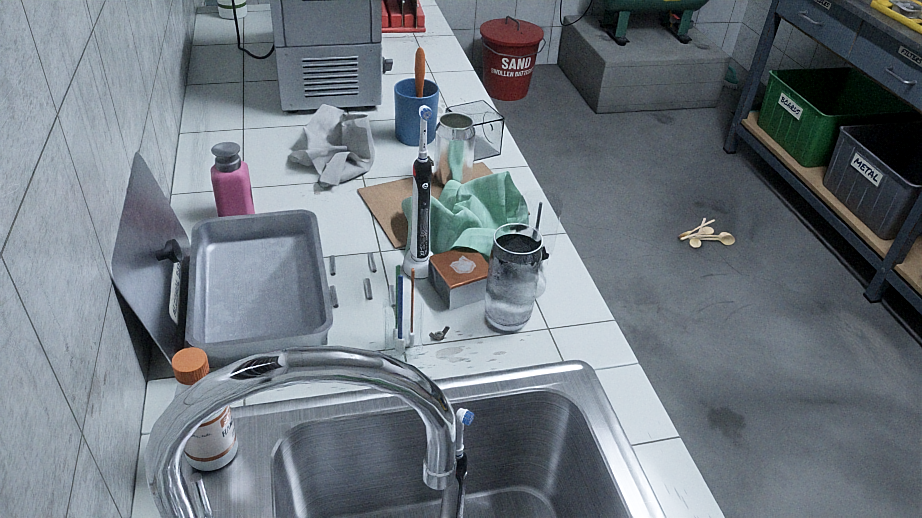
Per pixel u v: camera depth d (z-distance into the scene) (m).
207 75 1.487
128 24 0.957
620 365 0.924
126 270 0.790
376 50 1.324
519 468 0.968
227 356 0.862
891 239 2.341
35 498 0.490
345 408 0.838
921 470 1.829
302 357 0.423
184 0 1.560
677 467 0.805
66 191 0.631
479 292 0.989
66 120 0.650
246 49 1.597
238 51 1.587
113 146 0.816
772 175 2.933
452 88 1.505
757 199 2.784
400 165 1.259
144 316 0.803
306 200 1.161
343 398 0.848
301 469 0.854
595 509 0.835
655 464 0.806
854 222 2.405
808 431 1.910
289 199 1.160
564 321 0.979
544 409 0.901
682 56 3.181
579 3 3.469
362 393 0.855
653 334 2.165
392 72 1.548
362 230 1.108
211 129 1.317
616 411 0.862
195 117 1.348
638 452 0.818
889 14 2.176
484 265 0.991
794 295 2.347
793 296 2.343
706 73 3.242
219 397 0.418
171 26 1.338
